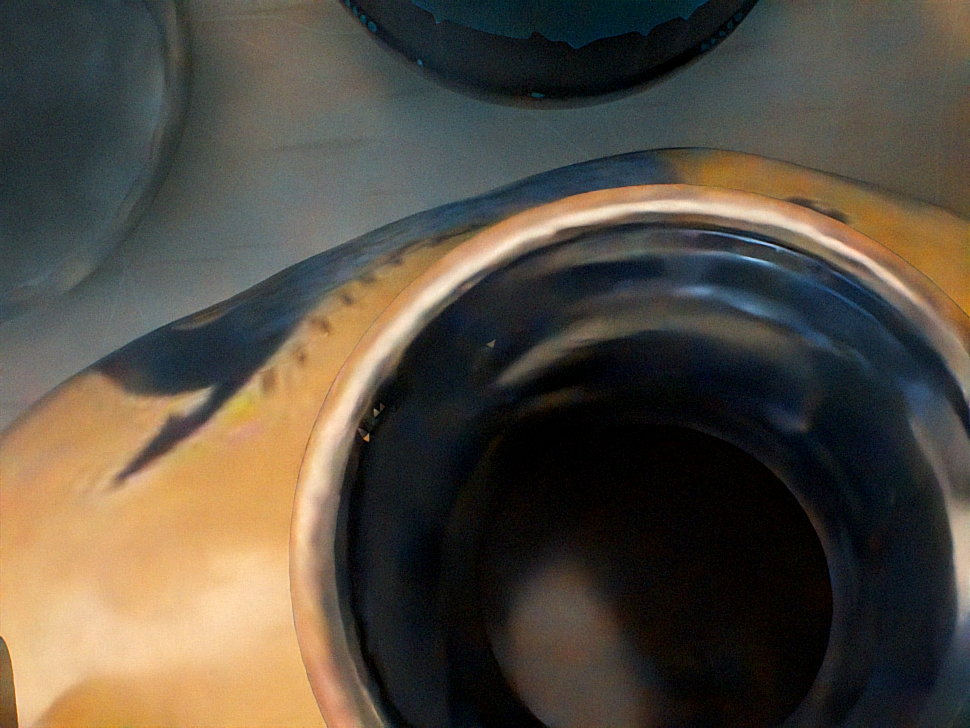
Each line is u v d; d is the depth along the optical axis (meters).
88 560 0.139
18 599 0.140
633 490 0.211
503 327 0.115
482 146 0.232
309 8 0.236
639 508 0.211
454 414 0.115
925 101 0.234
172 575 0.136
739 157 0.168
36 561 0.142
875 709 0.111
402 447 0.113
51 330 0.228
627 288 0.116
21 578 0.141
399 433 0.113
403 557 0.112
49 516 0.144
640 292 0.117
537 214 0.114
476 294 0.113
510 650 0.209
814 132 0.233
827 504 0.122
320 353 0.147
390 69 0.234
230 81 0.234
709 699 0.207
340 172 0.232
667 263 0.116
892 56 0.235
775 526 0.214
